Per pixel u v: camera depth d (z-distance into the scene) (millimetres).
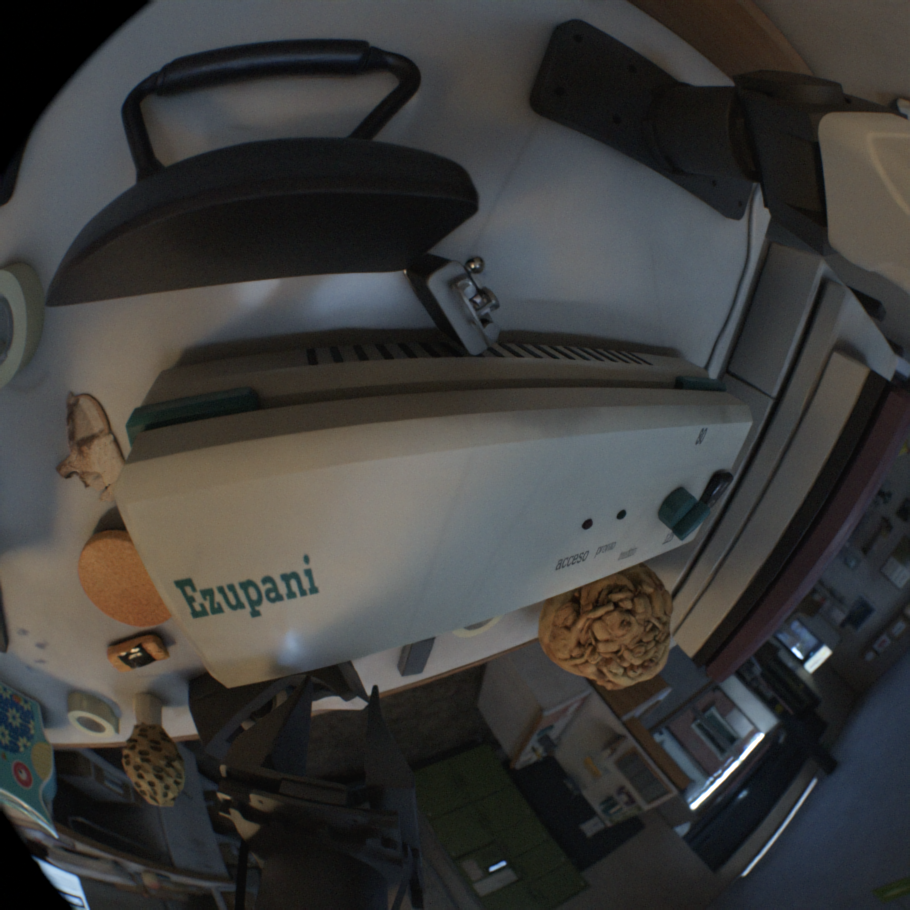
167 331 114
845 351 325
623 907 2361
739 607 427
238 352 143
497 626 412
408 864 108
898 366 2715
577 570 242
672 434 213
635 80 138
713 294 294
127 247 50
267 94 75
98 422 104
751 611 419
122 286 70
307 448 113
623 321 263
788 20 69
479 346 174
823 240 115
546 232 194
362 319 172
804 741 3710
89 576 116
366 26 72
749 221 261
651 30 119
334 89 91
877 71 67
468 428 145
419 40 90
